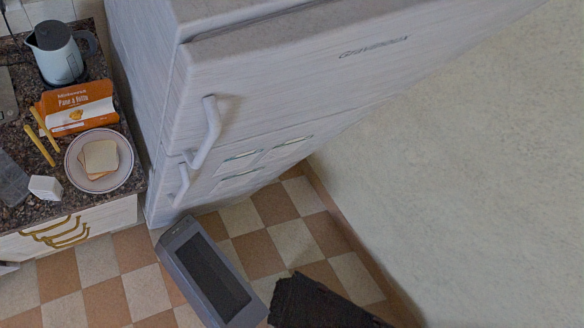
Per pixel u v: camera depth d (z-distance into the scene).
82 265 1.600
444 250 1.221
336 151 1.531
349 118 0.777
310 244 1.633
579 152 0.866
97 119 0.881
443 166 1.128
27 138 0.929
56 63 0.890
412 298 1.416
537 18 0.860
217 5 0.401
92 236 1.538
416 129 1.167
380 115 1.272
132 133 1.164
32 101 0.987
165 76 0.503
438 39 0.508
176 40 0.411
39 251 1.458
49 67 0.904
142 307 1.517
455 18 0.463
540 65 0.875
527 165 0.949
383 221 1.412
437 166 1.144
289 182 1.774
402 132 1.214
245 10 0.400
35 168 0.887
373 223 1.464
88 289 1.553
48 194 0.778
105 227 1.440
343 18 0.408
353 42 0.434
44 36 0.862
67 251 1.630
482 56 0.961
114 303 1.526
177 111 0.492
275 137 0.737
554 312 1.018
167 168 0.735
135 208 1.265
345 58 0.470
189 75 0.401
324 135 0.858
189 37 0.410
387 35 0.446
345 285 1.557
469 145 1.046
